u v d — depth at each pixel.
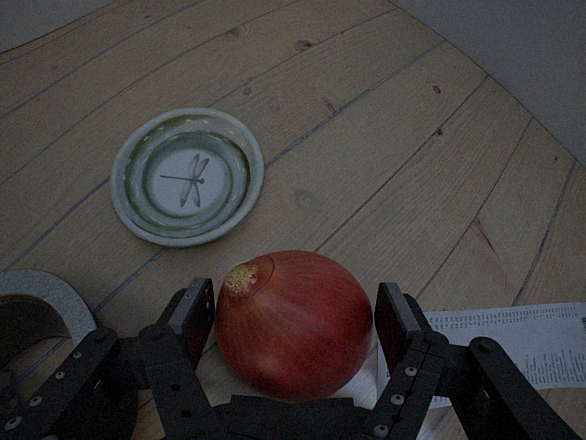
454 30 0.289
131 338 0.098
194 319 0.111
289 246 0.201
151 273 0.186
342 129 0.238
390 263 0.204
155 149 0.204
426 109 0.257
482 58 0.287
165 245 0.170
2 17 0.226
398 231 0.212
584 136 0.249
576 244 0.228
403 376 0.073
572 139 0.260
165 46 0.256
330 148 0.230
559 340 0.194
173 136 0.208
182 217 0.191
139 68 0.244
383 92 0.258
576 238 0.231
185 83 0.241
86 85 0.234
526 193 0.240
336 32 0.283
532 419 0.059
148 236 0.170
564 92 0.240
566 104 0.245
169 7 0.281
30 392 0.149
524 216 0.231
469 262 0.210
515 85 0.277
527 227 0.227
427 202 0.223
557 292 0.209
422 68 0.278
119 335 0.170
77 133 0.215
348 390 0.173
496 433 0.066
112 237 0.191
